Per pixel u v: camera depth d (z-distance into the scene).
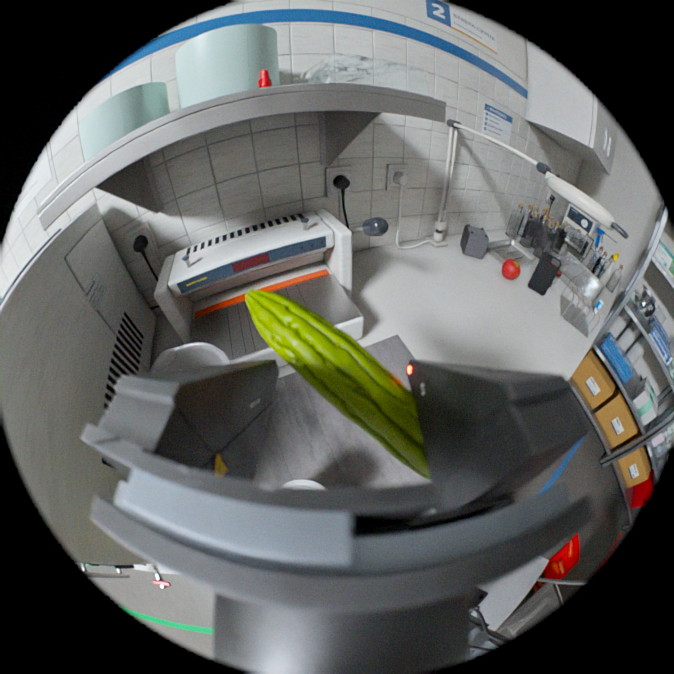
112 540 0.110
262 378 0.111
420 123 0.457
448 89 0.369
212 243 0.440
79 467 0.132
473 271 0.675
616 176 0.460
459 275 0.659
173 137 0.146
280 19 0.134
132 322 0.410
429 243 0.778
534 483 0.911
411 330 0.524
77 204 0.233
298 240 0.425
